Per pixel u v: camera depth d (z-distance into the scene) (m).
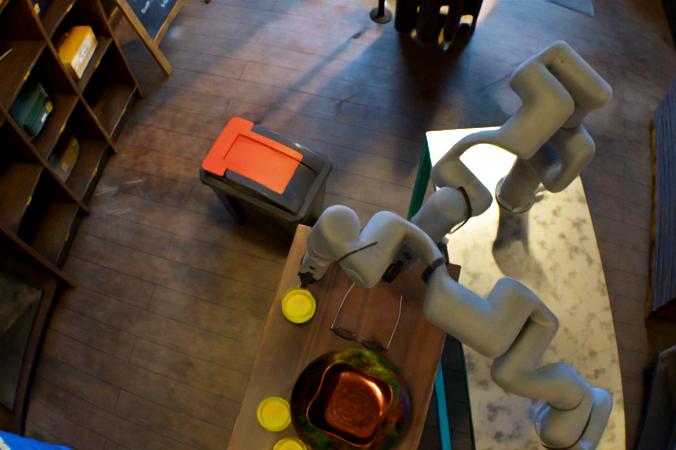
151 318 2.301
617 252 2.370
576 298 1.518
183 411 2.151
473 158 1.692
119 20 2.942
